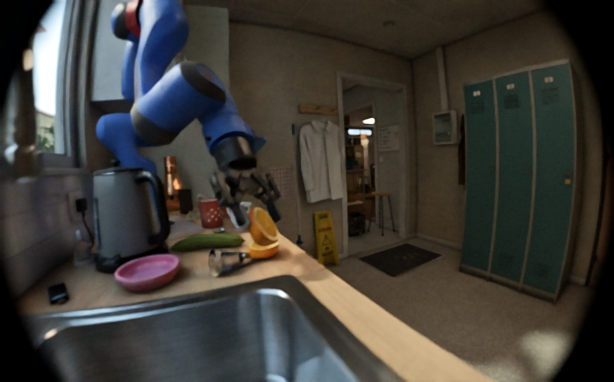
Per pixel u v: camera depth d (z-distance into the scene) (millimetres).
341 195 2399
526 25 1518
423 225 3035
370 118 7381
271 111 2136
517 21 1581
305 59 2229
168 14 406
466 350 1096
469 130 1840
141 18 424
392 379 179
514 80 1409
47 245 398
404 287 1901
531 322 1153
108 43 669
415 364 196
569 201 1162
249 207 757
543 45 1436
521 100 1393
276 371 366
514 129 1482
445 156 2631
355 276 2191
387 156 3543
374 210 5092
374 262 2458
